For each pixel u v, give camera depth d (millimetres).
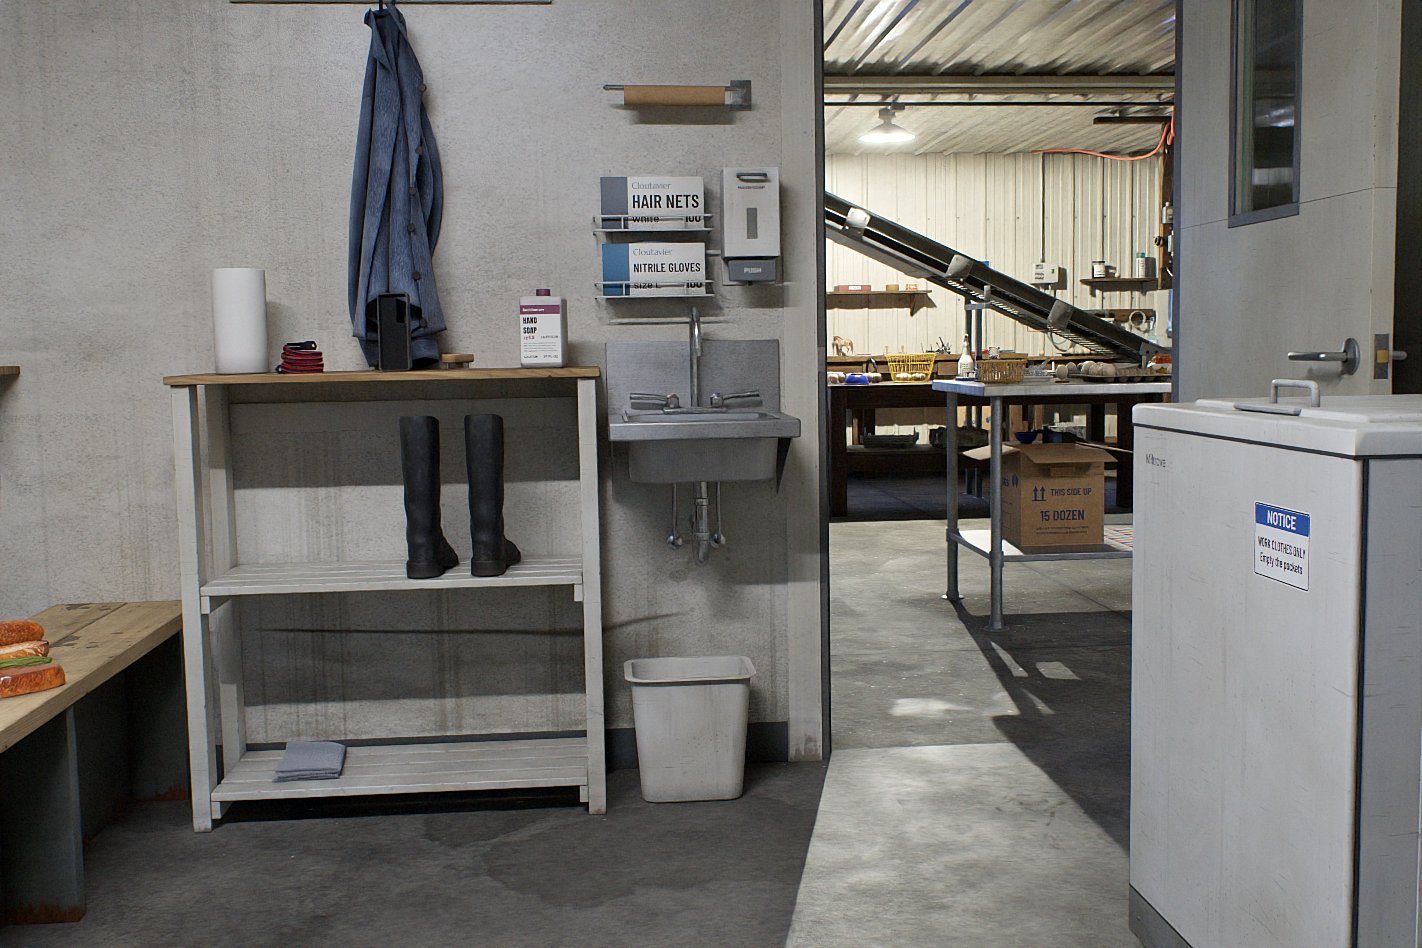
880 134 8627
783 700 3447
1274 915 1858
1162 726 2217
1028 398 8234
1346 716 1665
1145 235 10872
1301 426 1755
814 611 3429
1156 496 2218
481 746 3334
